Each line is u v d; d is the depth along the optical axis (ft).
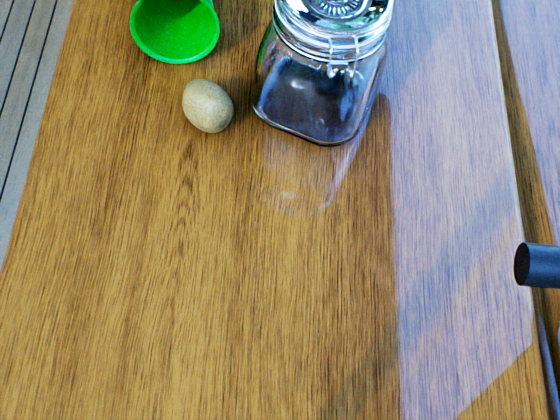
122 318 1.990
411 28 2.653
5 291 1.996
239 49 2.521
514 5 3.059
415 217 2.247
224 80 2.445
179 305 2.025
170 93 2.395
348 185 2.282
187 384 1.916
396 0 2.719
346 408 1.925
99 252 2.082
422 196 2.288
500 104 2.512
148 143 2.287
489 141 2.425
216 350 1.971
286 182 2.265
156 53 2.435
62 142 2.258
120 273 2.056
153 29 2.469
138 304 2.015
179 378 1.922
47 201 2.149
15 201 5.358
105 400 1.874
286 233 2.174
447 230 2.234
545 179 2.618
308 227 2.191
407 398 1.955
